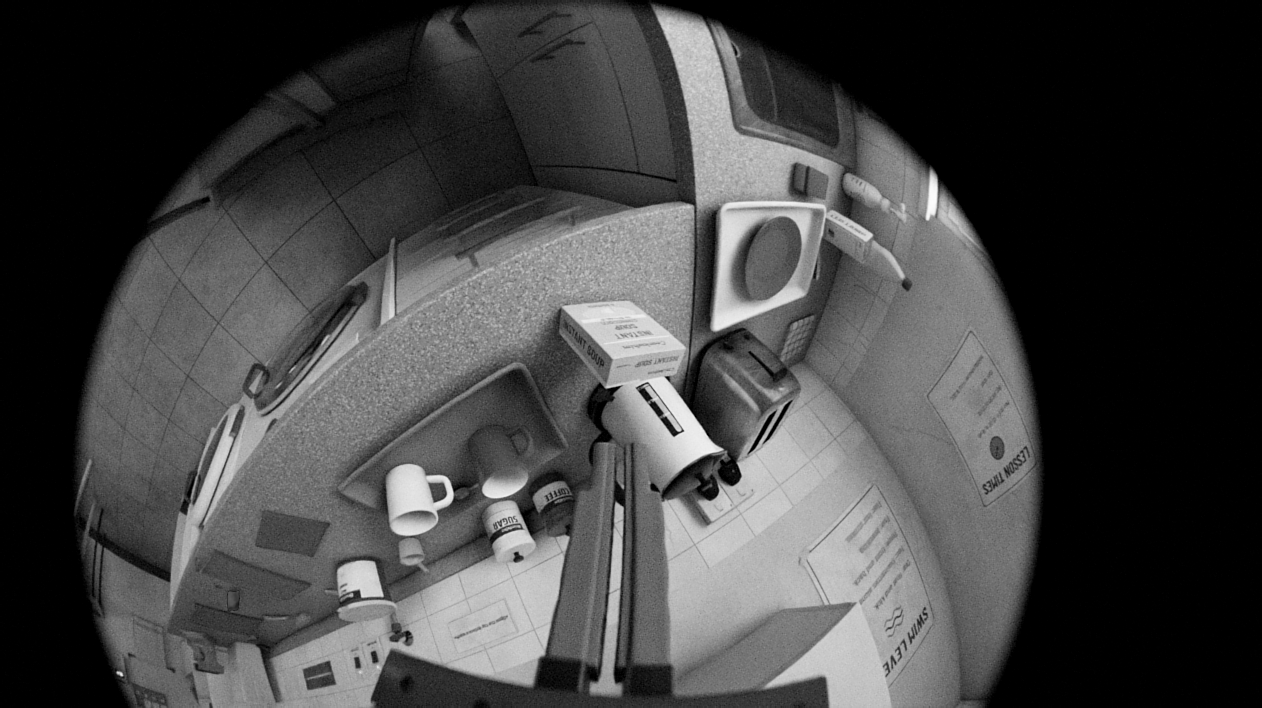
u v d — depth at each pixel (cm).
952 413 26.0
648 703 5.8
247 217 31.0
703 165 21.6
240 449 50.0
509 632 71.3
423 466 49.8
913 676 28.5
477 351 37.2
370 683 72.7
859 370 57.5
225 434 52.9
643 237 30.9
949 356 21.1
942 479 34.9
